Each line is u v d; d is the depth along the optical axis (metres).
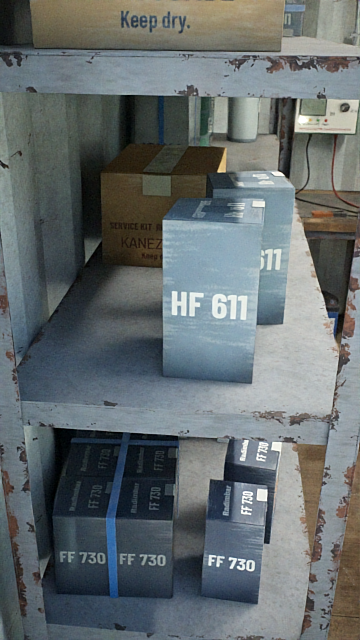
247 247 0.681
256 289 0.700
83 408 0.712
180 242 0.689
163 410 0.703
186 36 0.592
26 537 0.801
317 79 0.541
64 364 0.792
